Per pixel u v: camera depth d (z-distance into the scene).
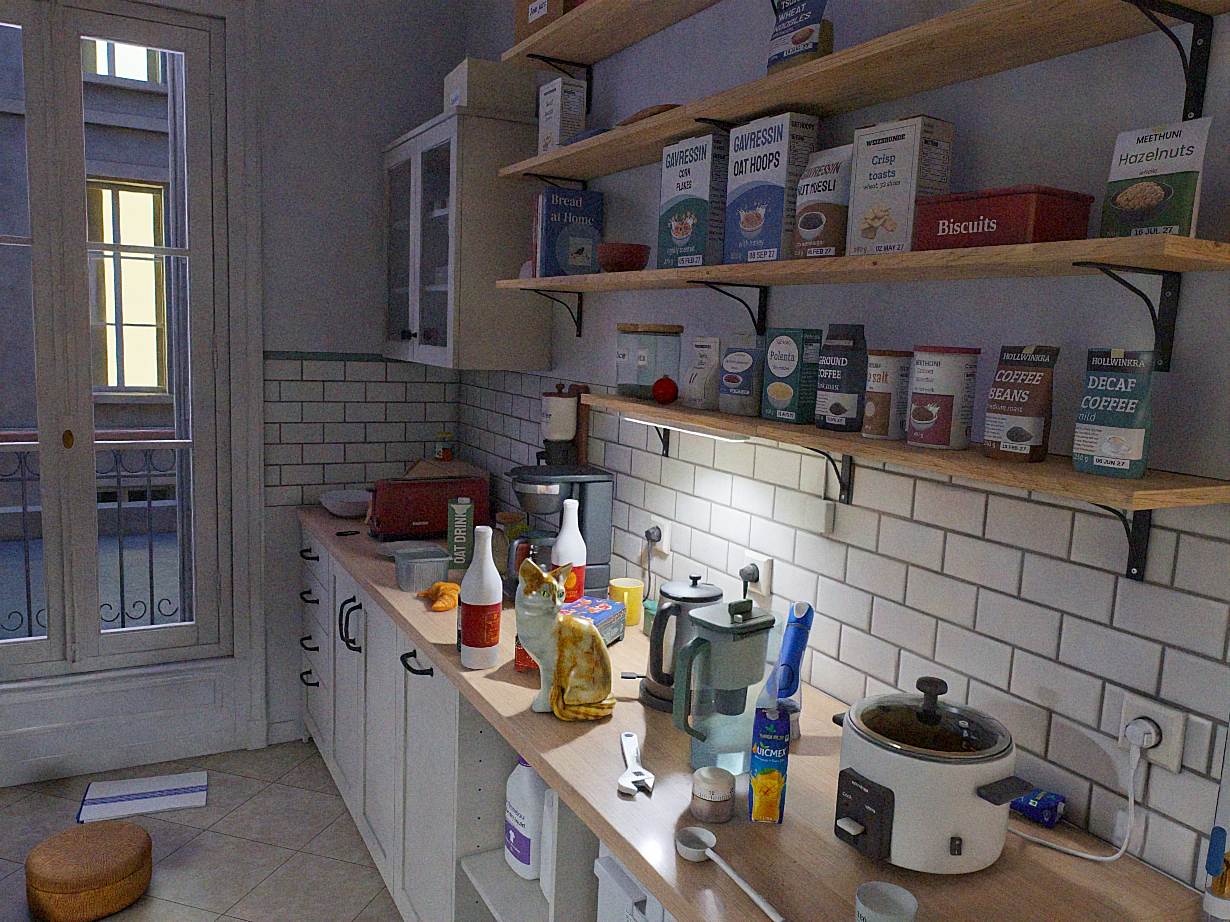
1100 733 1.334
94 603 3.214
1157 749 1.244
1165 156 1.134
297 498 3.451
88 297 3.082
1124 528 1.292
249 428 3.326
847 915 1.134
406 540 2.981
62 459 3.093
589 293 2.684
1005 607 1.467
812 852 1.271
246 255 3.239
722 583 2.141
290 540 3.463
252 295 3.266
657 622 1.657
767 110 1.753
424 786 2.198
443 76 3.483
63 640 3.186
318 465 3.470
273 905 2.565
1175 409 1.228
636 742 1.569
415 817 2.271
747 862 1.239
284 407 3.383
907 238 1.449
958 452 1.362
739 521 2.077
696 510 2.227
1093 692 1.340
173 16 3.074
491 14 3.277
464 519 2.635
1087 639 1.346
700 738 1.460
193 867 2.725
